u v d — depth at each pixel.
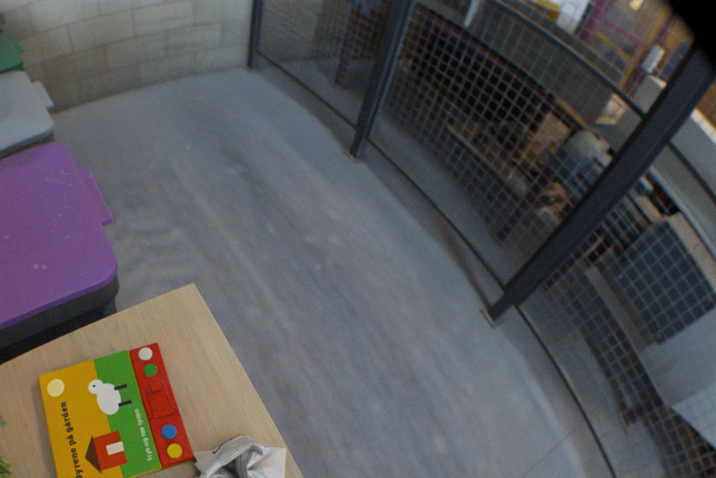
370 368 1.640
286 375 1.628
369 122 1.848
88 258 0.720
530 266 1.388
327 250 1.847
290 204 1.949
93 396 0.650
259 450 0.598
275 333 1.691
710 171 0.678
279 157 2.084
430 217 1.954
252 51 2.319
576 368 1.655
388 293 1.769
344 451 1.525
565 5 1.062
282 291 1.762
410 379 1.625
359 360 1.652
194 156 2.079
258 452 0.600
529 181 1.737
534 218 2.019
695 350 1.024
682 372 1.123
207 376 0.684
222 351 0.699
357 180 2.033
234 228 1.886
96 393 0.652
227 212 1.923
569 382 1.428
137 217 1.915
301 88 2.385
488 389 1.611
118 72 2.193
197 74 2.423
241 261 1.817
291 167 2.054
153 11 1.868
